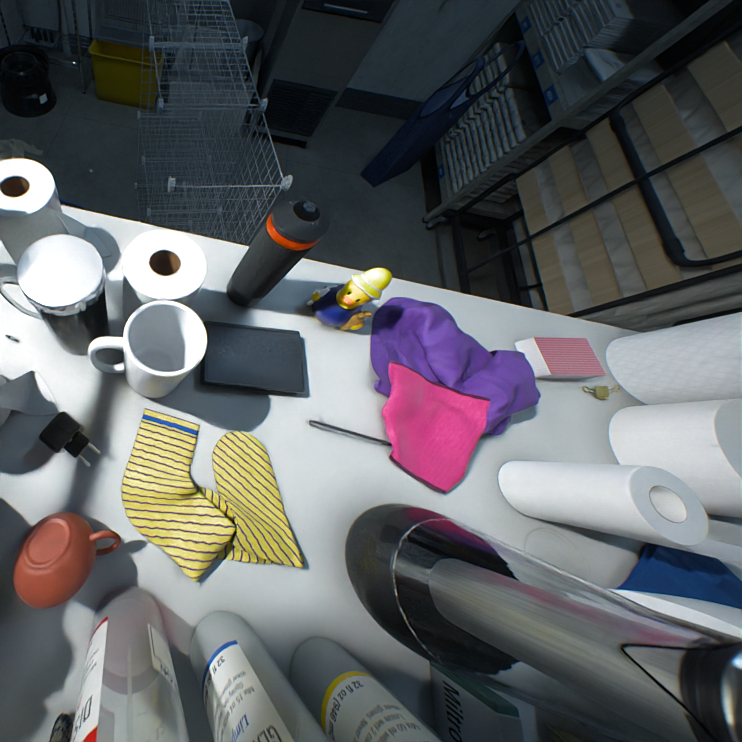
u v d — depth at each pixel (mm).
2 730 237
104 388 332
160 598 270
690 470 286
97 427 318
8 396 292
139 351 335
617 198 956
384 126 1898
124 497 294
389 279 293
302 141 1780
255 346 337
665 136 889
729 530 308
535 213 1168
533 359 353
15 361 339
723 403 286
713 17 1054
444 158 1614
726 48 820
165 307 242
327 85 1485
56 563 212
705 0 1081
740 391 294
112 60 1653
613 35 1083
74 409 323
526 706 255
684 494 234
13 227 294
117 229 406
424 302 362
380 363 352
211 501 296
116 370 316
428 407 322
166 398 331
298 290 384
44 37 1776
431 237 1610
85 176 1661
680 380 319
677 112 878
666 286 815
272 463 313
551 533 300
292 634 265
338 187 1707
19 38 1886
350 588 278
